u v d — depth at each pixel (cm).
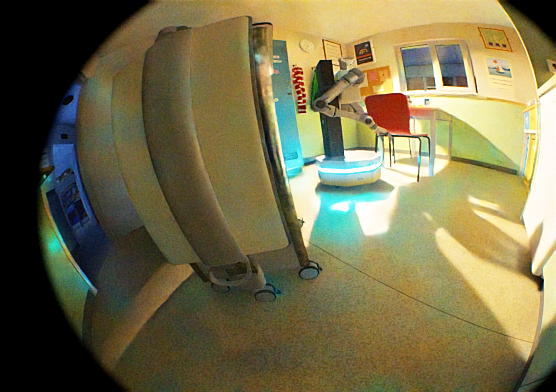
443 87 171.1
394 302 47.6
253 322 43.8
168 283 55.8
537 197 48.4
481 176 147.5
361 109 149.0
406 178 154.2
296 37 163.6
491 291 39.5
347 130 299.5
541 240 35.1
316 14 113.9
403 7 80.8
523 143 121.8
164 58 12.1
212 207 29.4
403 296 49.1
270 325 43.2
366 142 314.0
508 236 61.3
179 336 32.6
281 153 38.7
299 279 61.6
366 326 41.2
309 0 78.7
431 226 82.4
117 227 92.5
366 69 231.0
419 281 53.4
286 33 151.0
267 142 36.5
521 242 54.2
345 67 110.1
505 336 21.7
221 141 25.6
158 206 26.5
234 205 31.6
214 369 24.9
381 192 129.1
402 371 25.4
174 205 26.4
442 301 43.4
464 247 63.7
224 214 31.9
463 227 76.7
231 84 21.2
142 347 20.3
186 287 55.4
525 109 88.6
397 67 196.4
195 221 29.0
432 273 55.3
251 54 19.4
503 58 73.7
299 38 167.3
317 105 101.2
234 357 30.7
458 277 50.3
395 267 61.8
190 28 11.4
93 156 54.7
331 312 47.3
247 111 24.5
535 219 46.6
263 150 28.6
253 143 27.5
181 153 22.8
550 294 16.5
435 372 22.0
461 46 107.9
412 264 61.6
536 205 48.4
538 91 27.6
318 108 102.6
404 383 21.7
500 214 80.1
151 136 19.2
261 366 29.3
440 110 123.6
